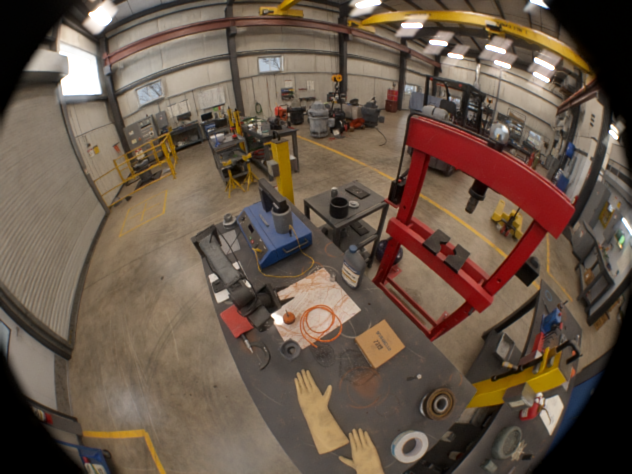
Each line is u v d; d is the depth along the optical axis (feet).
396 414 1.487
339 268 3.211
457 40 21.103
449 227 7.875
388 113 33.395
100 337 4.049
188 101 19.065
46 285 2.791
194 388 3.661
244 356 2.180
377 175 11.721
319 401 1.679
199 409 3.221
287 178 4.825
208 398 3.513
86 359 3.085
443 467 1.253
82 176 7.491
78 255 6.033
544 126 17.517
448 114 9.215
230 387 3.836
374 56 28.272
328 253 3.467
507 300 4.648
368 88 32.454
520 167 1.372
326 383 1.909
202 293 6.049
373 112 20.008
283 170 4.620
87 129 8.283
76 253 5.876
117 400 2.534
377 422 1.456
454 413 1.262
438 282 5.845
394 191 3.547
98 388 2.486
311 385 1.866
